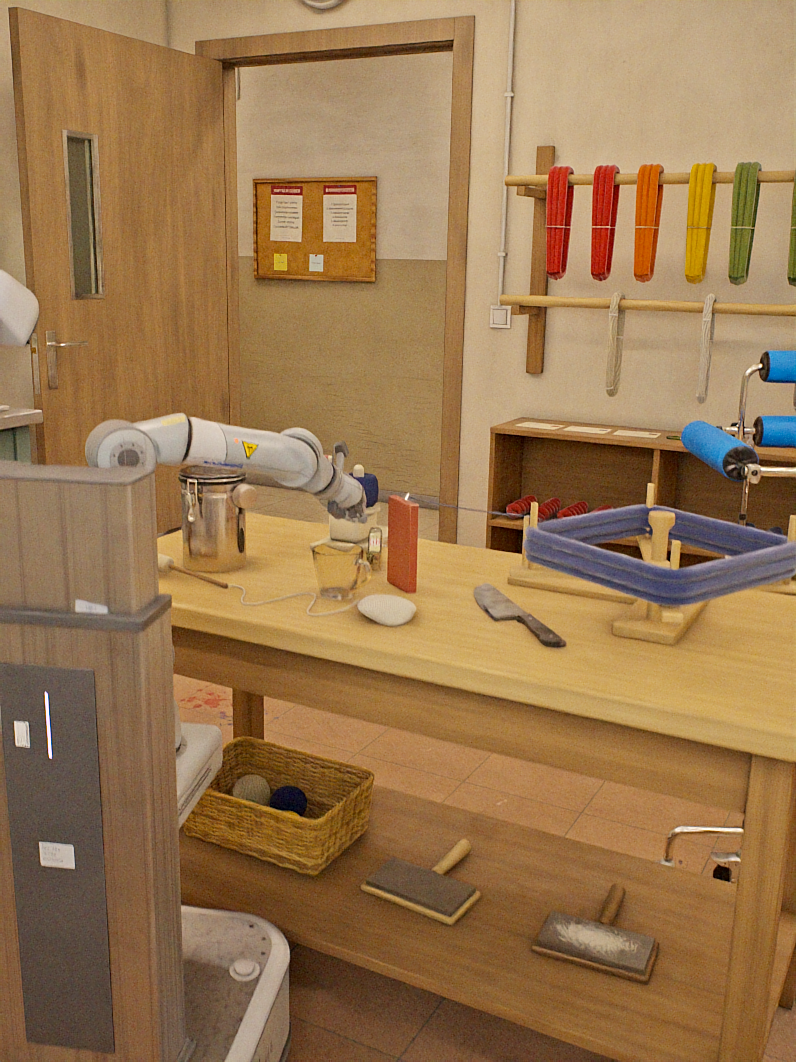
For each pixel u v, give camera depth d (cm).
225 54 432.4
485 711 161.6
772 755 137.9
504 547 403.8
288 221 601.5
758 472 218.7
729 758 145.0
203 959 173.8
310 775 228.6
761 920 146.5
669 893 202.6
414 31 392.9
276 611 178.8
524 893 201.7
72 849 136.5
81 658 129.8
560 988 175.6
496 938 188.2
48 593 130.0
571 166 377.4
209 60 427.8
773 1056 189.3
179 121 417.1
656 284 372.2
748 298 358.8
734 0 341.8
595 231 353.7
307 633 169.4
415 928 190.5
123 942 139.1
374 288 586.2
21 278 394.4
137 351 413.7
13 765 134.8
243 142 605.9
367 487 214.4
